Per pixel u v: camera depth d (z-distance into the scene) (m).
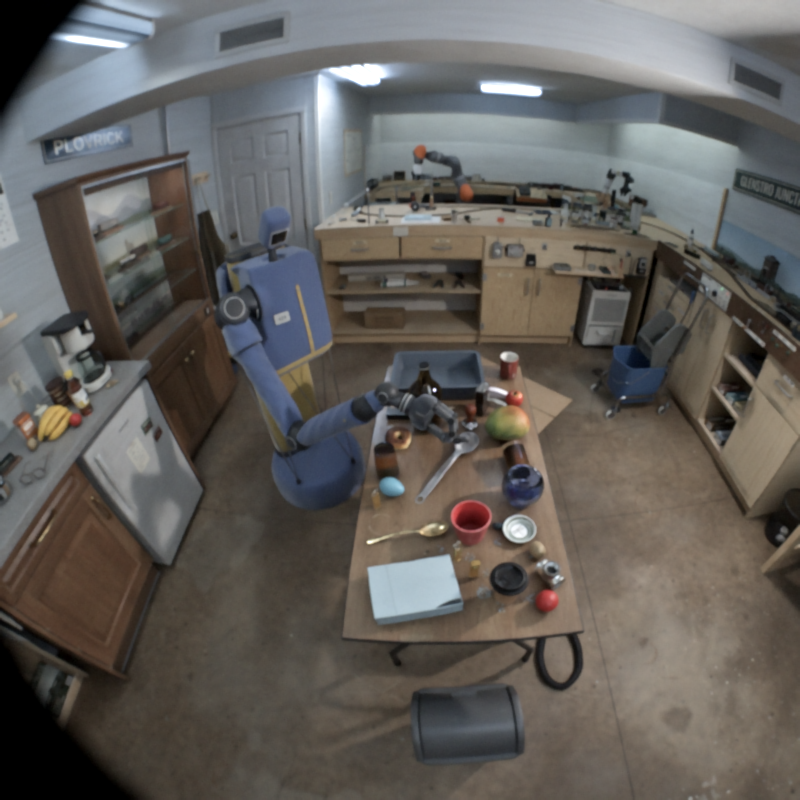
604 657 1.358
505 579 0.862
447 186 4.675
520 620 0.868
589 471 2.293
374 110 4.019
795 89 1.012
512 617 0.875
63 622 0.692
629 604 1.572
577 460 2.367
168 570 1.426
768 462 1.789
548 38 0.970
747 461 1.975
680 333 2.426
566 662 1.347
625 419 2.711
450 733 0.775
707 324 2.362
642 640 1.412
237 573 1.524
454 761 0.754
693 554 1.784
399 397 1.190
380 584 0.879
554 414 2.708
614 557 1.797
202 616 1.288
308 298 1.539
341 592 1.555
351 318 3.506
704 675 1.226
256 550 1.655
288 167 2.621
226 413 2.480
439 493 1.205
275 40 0.863
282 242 1.335
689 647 1.354
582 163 5.331
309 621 1.405
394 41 0.953
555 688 1.236
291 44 0.888
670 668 1.281
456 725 0.794
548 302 3.246
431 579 0.906
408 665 1.308
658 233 3.262
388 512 1.127
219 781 0.720
